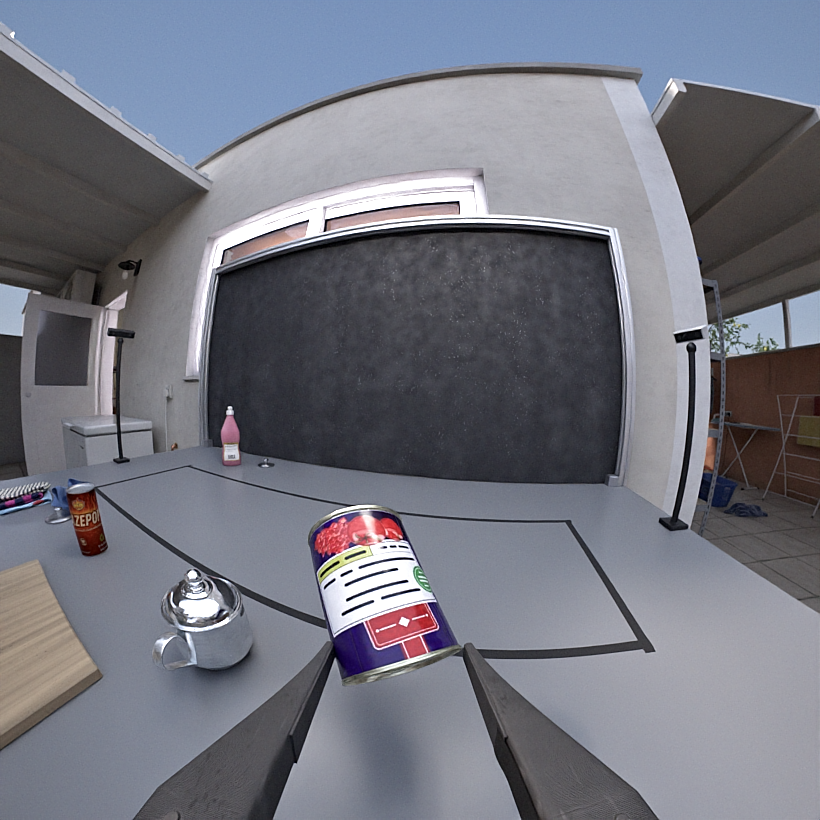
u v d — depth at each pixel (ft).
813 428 3.846
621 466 2.545
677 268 2.473
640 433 2.826
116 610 0.612
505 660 0.716
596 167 2.643
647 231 2.554
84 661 0.349
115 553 0.942
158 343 5.078
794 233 2.657
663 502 2.718
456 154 3.203
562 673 0.597
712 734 0.233
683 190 3.348
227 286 3.982
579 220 2.849
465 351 3.097
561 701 0.488
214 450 3.878
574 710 0.444
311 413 3.610
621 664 0.552
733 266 4.942
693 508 2.554
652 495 2.774
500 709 0.221
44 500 1.093
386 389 3.337
